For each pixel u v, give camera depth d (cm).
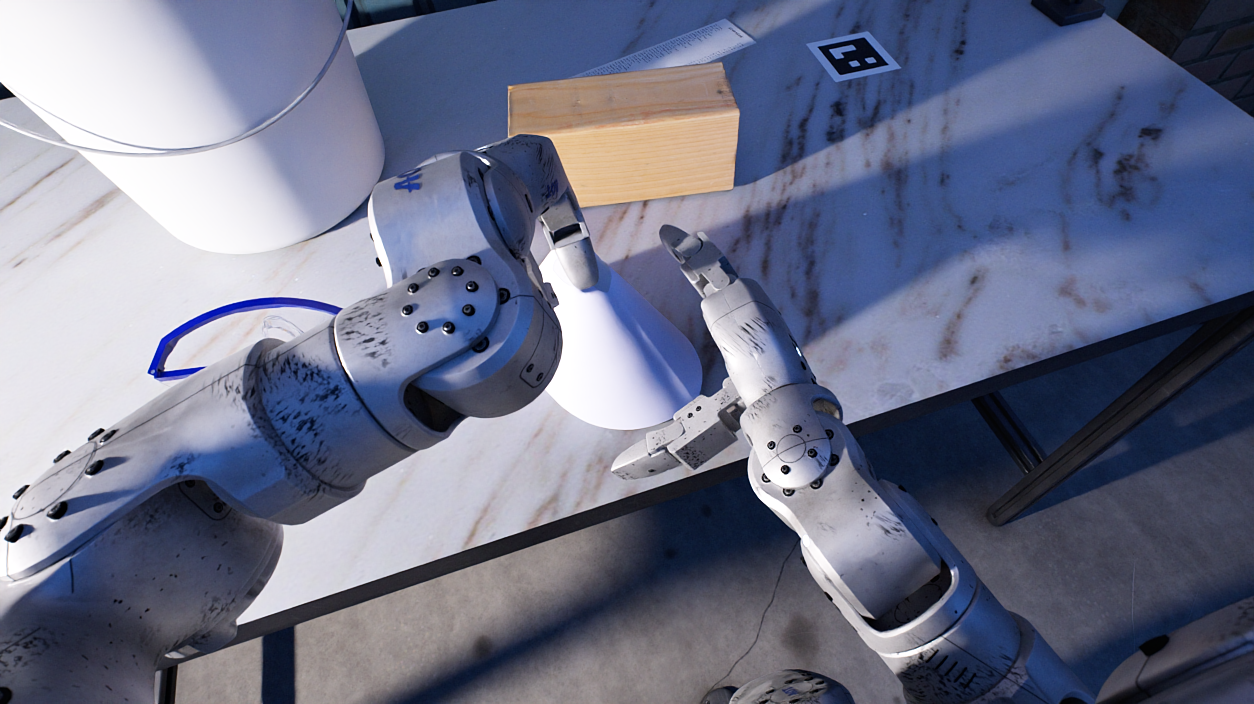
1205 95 69.1
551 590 120.3
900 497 28.3
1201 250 56.9
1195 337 74.6
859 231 59.6
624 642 114.7
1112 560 119.8
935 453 133.1
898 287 55.7
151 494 19.7
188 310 57.0
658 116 55.8
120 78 43.0
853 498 28.3
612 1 84.4
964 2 81.3
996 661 26.5
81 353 54.7
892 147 66.1
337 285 58.1
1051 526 123.8
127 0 39.7
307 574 43.5
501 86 74.5
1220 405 137.0
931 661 26.8
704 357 52.3
